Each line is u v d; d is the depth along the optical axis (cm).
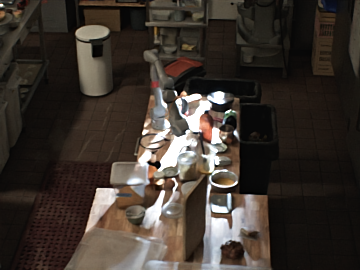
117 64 688.5
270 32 640.0
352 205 500.5
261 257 324.6
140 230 341.2
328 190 515.7
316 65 663.4
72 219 486.4
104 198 362.5
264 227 342.7
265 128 471.7
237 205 357.4
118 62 692.3
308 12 677.4
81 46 608.0
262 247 330.4
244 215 350.6
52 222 483.5
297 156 553.4
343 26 583.7
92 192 512.5
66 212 494.2
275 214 492.7
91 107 618.5
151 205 357.6
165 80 397.4
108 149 562.3
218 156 398.1
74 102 625.9
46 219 487.9
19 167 541.3
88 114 608.3
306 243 466.7
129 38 739.2
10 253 458.5
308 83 655.0
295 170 537.6
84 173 532.5
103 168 538.0
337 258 453.6
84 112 611.2
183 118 398.9
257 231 337.4
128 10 779.6
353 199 506.4
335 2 632.3
